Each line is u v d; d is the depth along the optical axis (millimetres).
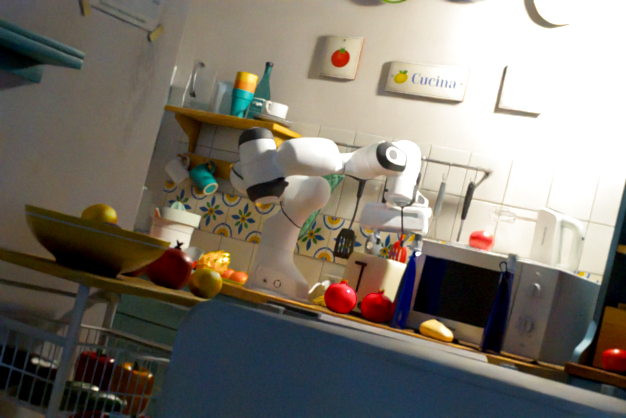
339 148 4520
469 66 4316
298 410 1256
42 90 2429
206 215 4775
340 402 1228
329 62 4611
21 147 2411
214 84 4886
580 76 4096
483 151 4231
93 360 2484
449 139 4306
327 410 1235
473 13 4346
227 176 4737
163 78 2694
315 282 4471
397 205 3948
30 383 2233
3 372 2289
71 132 2508
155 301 4067
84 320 2626
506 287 3495
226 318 1335
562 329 3635
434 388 1169
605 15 4088
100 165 2588
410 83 4416
